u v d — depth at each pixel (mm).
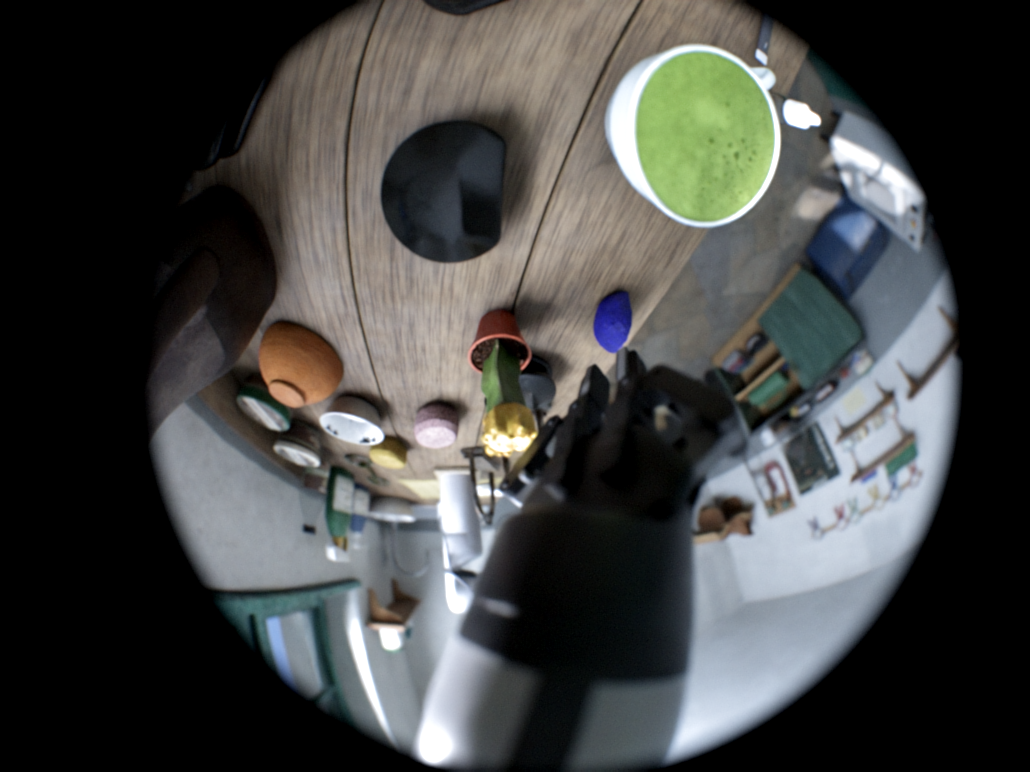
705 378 2290
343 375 251
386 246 156
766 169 85
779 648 486
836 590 571
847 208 721
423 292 197
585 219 174
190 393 53
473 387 317
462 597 370
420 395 310
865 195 472
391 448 376
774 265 1274
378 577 775
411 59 59
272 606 118
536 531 60
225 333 79
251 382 189
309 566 317
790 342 1313
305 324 182
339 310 185
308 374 187
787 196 852
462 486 532
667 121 72
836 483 1035
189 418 91
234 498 157
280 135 55
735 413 71
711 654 846
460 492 521
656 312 1497
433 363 268
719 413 75
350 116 75
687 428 91
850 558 647
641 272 221
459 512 491
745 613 1176
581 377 341
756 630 838
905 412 553
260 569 152
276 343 158
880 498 597
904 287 531
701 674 665
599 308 235
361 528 550
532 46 69
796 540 1208
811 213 914
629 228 184
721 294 1445
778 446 1649
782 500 1467
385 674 381
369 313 198
